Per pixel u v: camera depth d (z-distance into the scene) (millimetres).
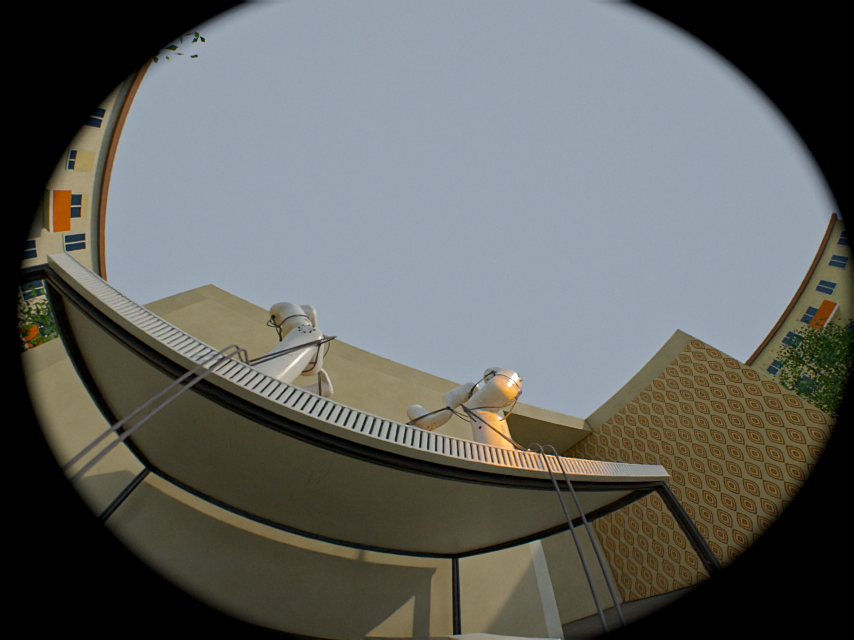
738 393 1439
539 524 577
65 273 180
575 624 651
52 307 202
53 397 457
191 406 322
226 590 339
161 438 421
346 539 751
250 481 464
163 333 249
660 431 2042
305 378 1849
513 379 700
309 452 351
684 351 2271
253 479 453
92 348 281
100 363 301
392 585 652
